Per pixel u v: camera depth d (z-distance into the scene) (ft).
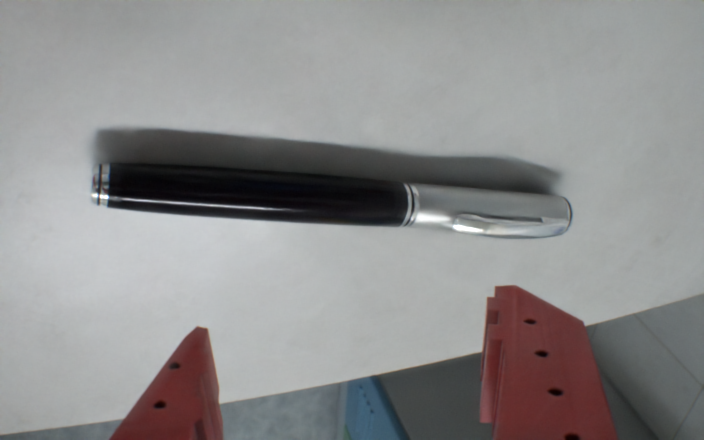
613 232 0.711
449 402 3.937
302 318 0.621
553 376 0.285
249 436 5.192
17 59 0.405
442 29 0.503
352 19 0.474
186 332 0.583
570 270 0.720
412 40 0.500
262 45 0.462
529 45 0.537
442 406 3.905
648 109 0.626
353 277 0.614
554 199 0.609
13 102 0.420
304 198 0.494
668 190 0.707
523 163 0.607
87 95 0.437
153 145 0.475
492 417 0.342
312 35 0.471
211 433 0.298
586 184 0.653
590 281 0.745
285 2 0.450
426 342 0.702
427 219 0.545
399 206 0.529
